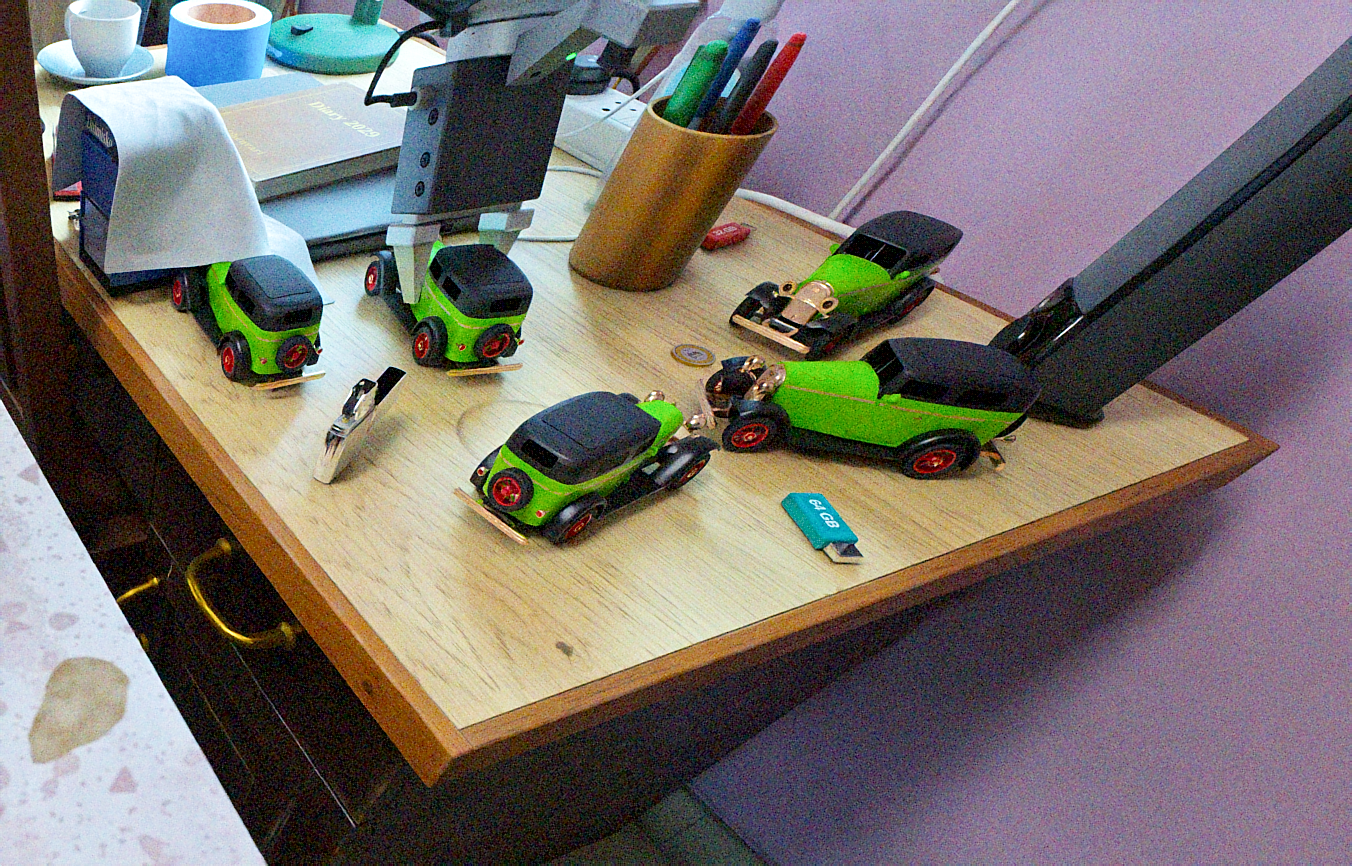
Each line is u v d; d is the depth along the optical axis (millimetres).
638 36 397
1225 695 598
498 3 439
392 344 562
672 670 384
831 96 705
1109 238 588
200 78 859
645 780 783
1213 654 598
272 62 917
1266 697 580
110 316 582
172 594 698
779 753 894
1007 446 492
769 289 549
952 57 634
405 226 512
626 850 1057
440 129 477
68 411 630
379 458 484
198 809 187
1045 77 594
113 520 800
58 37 1159
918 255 528
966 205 648
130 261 559
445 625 401
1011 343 498
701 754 783
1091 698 662
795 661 613
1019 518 453
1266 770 590
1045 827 712
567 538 435
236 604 585
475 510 439
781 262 632
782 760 894
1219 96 528
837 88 700
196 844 181
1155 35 544
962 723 742
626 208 576
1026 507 458
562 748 559
